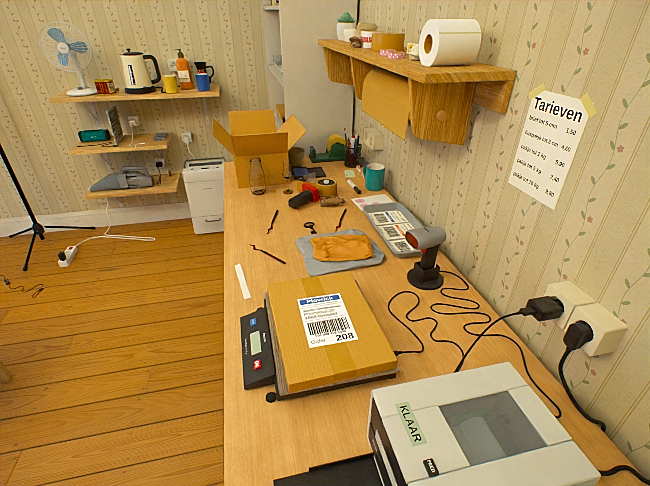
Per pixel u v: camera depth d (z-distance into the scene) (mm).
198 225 2740
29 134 2470
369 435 630
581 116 672
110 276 2353
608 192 640
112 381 1690
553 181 750
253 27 2444
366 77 1286
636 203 597
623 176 612
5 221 2710
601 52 623
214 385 1673
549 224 775
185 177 2535
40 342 1886
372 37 1175
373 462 612
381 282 1028
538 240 810
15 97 2347
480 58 926
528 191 820
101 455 1409
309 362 709
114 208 2850
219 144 2784
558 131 724
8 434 1478
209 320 2023
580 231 704
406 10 1272
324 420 682
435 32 818
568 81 691
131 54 2176
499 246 940
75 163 2626
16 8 2131
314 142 1975
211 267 2439
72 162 2618
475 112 971
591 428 670
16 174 2576
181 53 2312
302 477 592
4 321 2012
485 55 907
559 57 704
